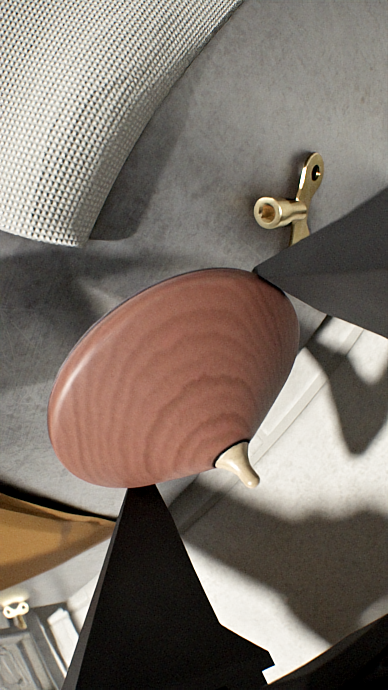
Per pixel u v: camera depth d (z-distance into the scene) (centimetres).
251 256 12.2
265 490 21.2
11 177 5.4
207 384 6.1
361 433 17.1
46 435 12.4
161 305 5.4
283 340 7.5
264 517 20.6
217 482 24.6
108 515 20.9
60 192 6.1
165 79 5.7
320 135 9.7
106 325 5.3
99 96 5.0
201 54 5.9
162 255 10.1
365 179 12.7
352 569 14.6
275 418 22.1
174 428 6.2
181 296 5.5
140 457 6.6
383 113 10.2
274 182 10.3
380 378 16.8
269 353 7.1
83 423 5.9
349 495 16.6
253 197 10.3
